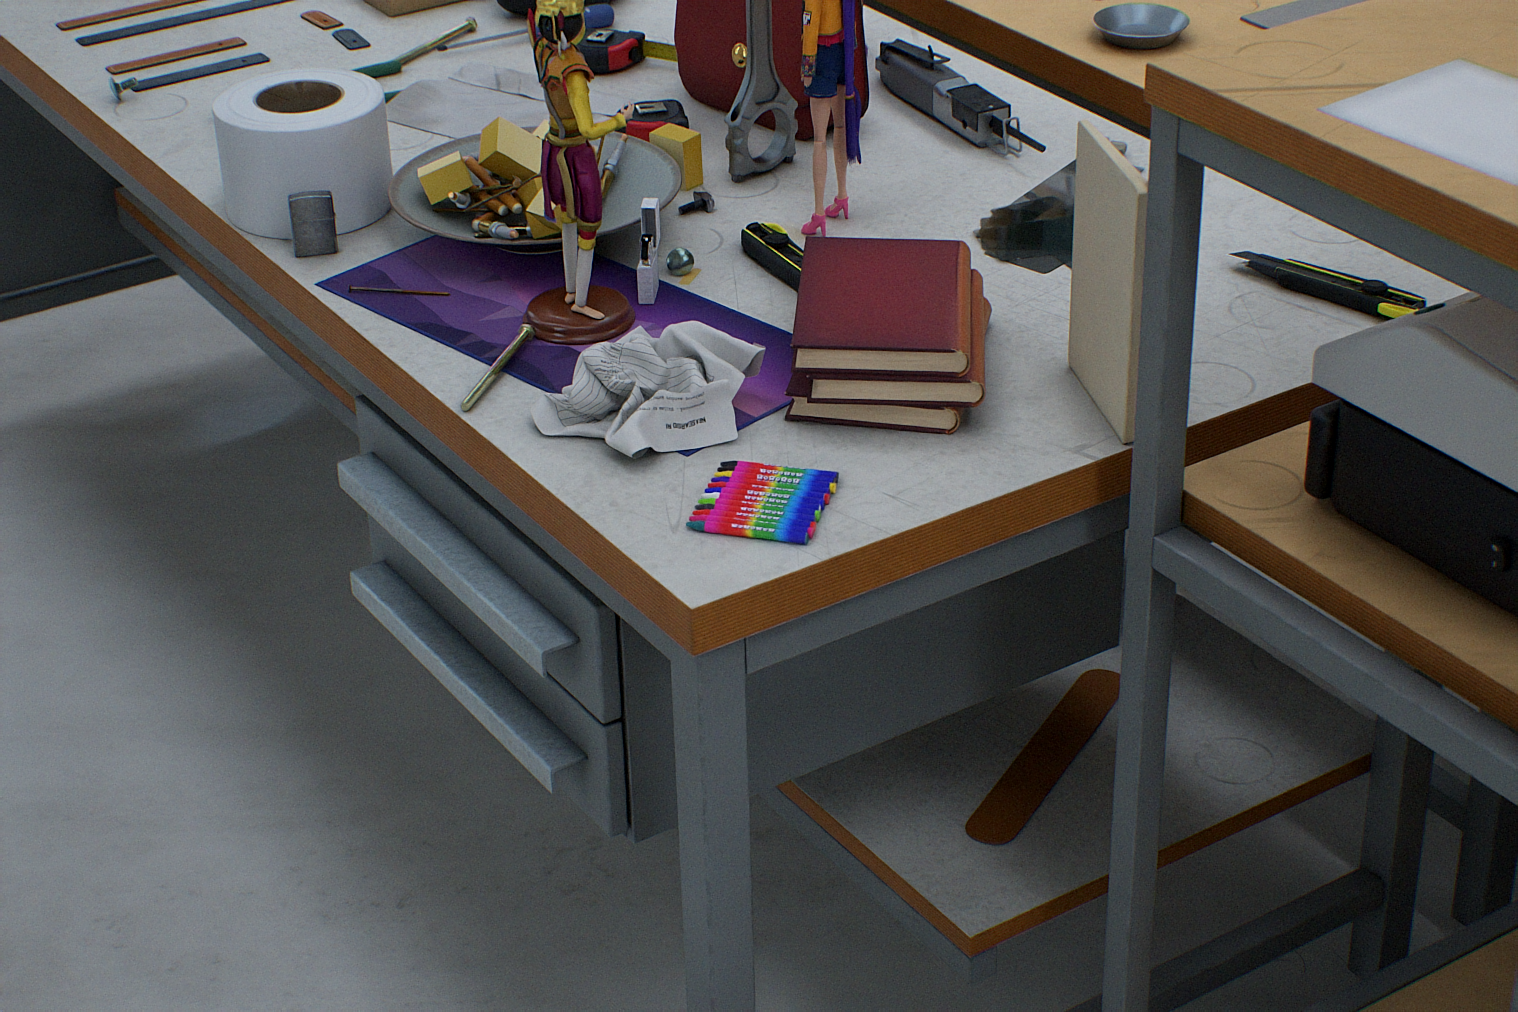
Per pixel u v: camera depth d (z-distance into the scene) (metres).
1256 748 2.437
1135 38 2.700
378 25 2.839
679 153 2.415
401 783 2.929
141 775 2.954
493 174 2.330
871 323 2.023
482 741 2.995
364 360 2.201
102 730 3.032
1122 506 2.030
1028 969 2.632
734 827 1.939
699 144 2.426
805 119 2.515
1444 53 1.779
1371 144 1.646
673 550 1.880
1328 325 2.163
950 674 2.219
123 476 3.548
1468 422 1.746
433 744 2.992
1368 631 1.807
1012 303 2.213
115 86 2.657
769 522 1.895
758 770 2.139
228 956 2.679
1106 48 2.726
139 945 2.697
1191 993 2.363
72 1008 2.616
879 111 2.591
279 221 2.352
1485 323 1.768
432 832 2.850
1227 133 1.728
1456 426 1.757
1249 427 2.058
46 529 3.431
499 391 2.098
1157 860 2.106
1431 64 1.762
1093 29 2.775
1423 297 2.204
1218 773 2.405
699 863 1.949
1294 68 1.762
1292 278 2.214
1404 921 2.500
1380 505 1.844
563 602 2.021
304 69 2.433
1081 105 2.735
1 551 3.385
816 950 2.665
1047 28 2.781
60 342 3.903
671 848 2.816
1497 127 1.664
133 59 2.767
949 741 2.459
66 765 2.974
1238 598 1.871
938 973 2.630
